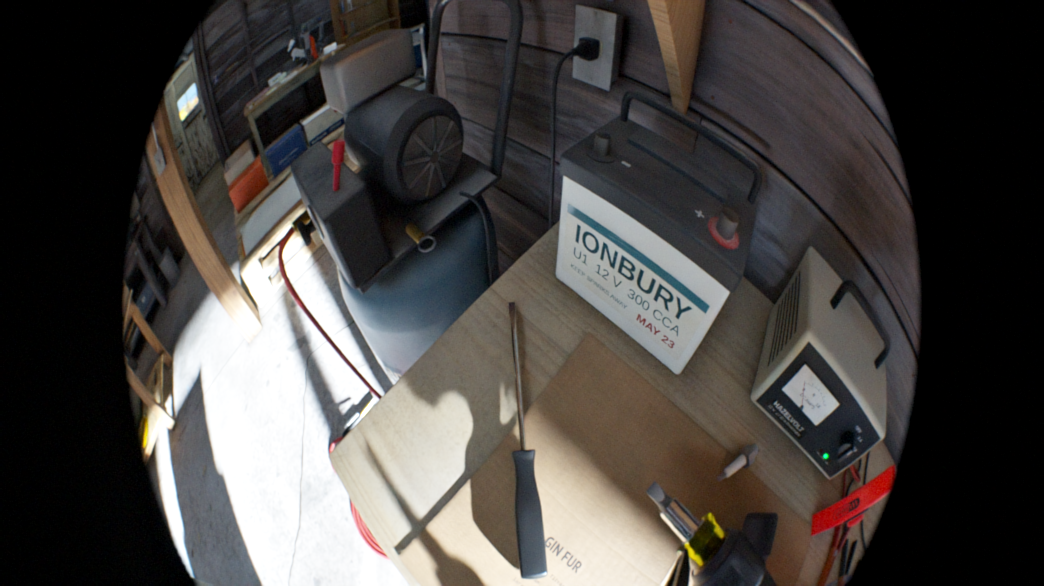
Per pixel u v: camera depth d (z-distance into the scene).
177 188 0.645
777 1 0.169
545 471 0.290
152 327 1.416
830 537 0.182
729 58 0.283
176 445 0.916
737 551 0.126
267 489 0.983
